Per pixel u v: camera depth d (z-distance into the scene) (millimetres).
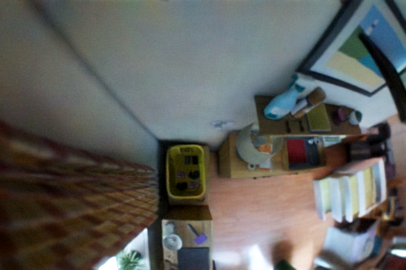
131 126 795
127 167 519
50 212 158
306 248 1430
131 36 305
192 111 781
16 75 121
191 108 746
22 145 109
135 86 535
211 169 1804
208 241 926
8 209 69
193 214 1156
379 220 846
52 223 174
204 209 1349
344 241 1108
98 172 426
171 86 553
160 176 1416
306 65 358
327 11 171
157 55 388
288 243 1487
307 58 341
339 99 544
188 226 944
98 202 342
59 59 249
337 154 1818
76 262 169
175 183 1370
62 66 268
